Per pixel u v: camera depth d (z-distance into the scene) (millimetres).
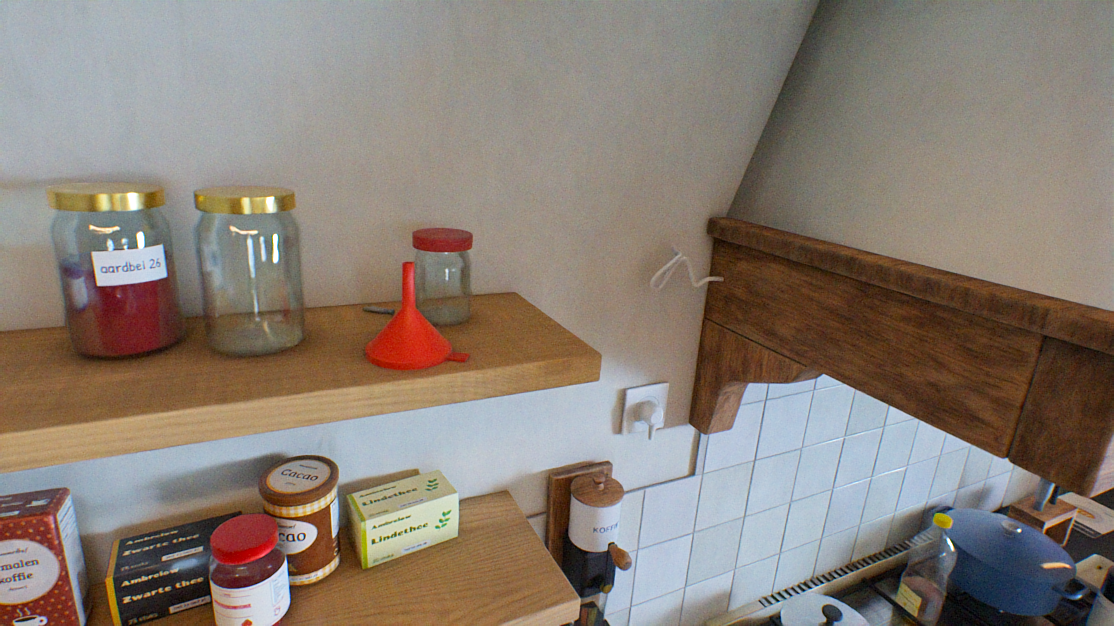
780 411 1148
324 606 683
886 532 1468
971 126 675
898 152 740
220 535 620
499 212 788
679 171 896
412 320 574
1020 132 631
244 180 646
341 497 805
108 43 562
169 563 640
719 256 950
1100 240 550
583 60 778
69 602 603
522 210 802
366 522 724
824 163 828
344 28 646
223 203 519
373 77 673
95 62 562
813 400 1186
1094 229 556
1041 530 1488
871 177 762
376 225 722
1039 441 570
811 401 1185
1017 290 583
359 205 707
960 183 667
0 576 571
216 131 621
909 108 744
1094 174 568
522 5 723
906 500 1466
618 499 889
